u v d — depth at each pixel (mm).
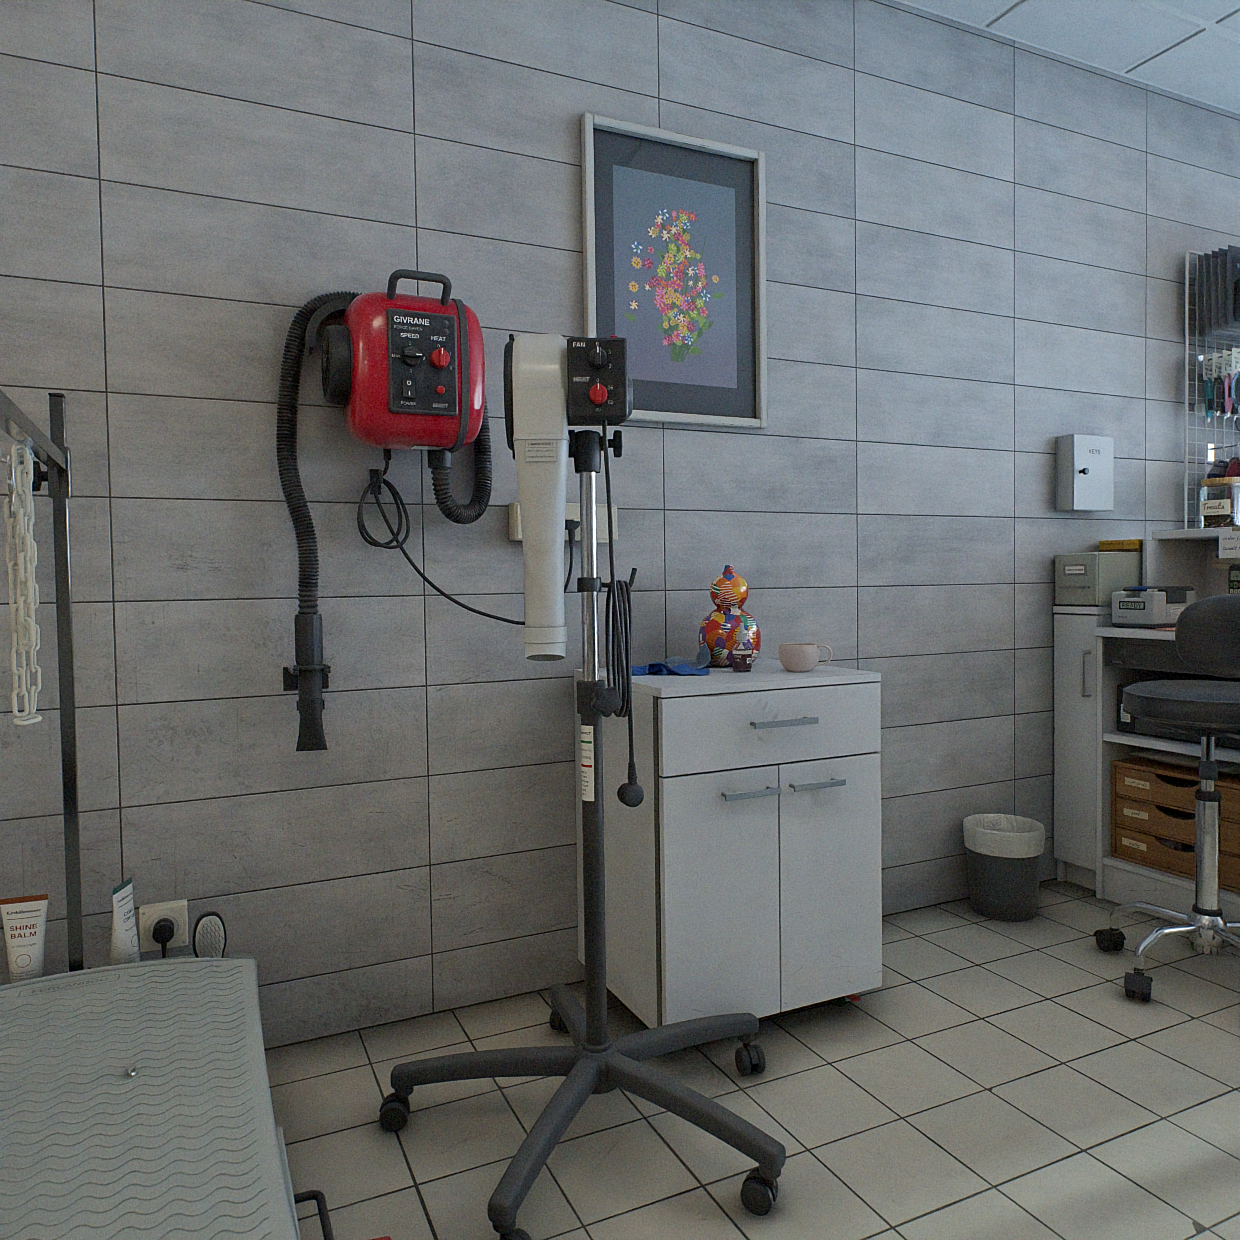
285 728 1889
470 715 2056
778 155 2370
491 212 2049
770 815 1866
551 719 2139
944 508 2642
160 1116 1146
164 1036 1350
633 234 2190
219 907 1844
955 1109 1645
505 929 2103
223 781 1841
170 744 1799
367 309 1731
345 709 1939
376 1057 1854
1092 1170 1471
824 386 2450
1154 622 2552
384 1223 1373
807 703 1899
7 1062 1279
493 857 2087
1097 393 2904
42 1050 1314
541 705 2128
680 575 2277
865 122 2487
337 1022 1948
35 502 1693
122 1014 1421
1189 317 3087
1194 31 2685
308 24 1876
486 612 2066
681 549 2276
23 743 1694
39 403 1692
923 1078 1748
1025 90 2739
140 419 1763
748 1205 1379
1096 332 2895
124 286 1746
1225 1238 1317
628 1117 1635
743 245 2322
